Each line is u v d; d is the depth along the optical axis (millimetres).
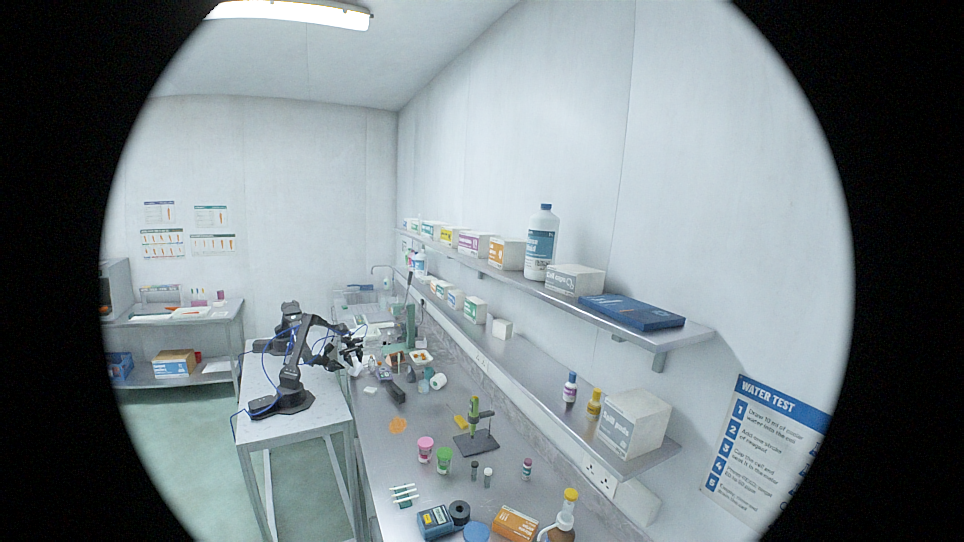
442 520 970
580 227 1106
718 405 710
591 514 1064
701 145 719
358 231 3521
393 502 1045
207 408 2706
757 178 615
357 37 1729
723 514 678
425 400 1685
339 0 1340
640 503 856
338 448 2474
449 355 2201
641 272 900
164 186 2625
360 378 1843
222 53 1788
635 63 857
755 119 602
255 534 1661
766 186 600
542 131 1261
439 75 2253
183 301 2804
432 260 2563
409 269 2612
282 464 2236
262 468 2168
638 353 919
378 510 1034
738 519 637
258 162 2949
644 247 887
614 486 935
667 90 781
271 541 1342
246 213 3009
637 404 764
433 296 1971
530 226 1071
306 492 2031
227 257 3021
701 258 743
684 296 787
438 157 2333
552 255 1070
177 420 2471
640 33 828
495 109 1576
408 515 1027
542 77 1236
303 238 3298
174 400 2720
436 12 1460
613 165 965
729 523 660
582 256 1105
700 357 752
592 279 925
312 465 2270
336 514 1902
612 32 914
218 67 2014
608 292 997
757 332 633
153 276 2744
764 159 597
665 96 789
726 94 649
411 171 3000
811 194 521
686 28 705
